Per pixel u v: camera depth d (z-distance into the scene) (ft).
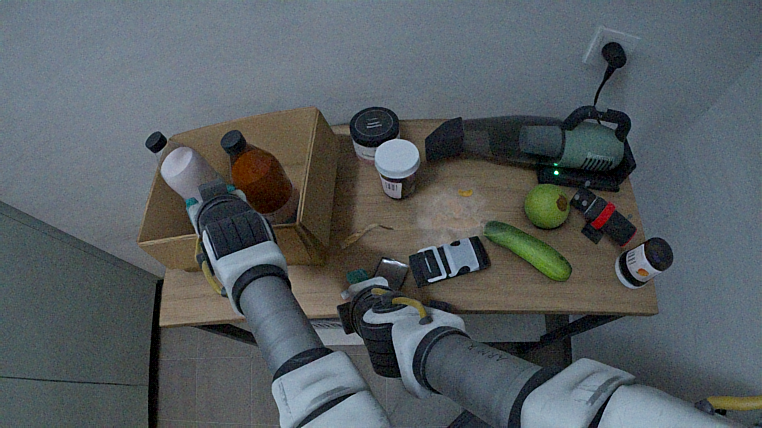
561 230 1.764
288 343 0.744
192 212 1.119
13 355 2.200
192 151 1.421
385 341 0.934
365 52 1.384
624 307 1.687
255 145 1.725
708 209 1.540
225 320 1.914
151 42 1.057
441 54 1.385
